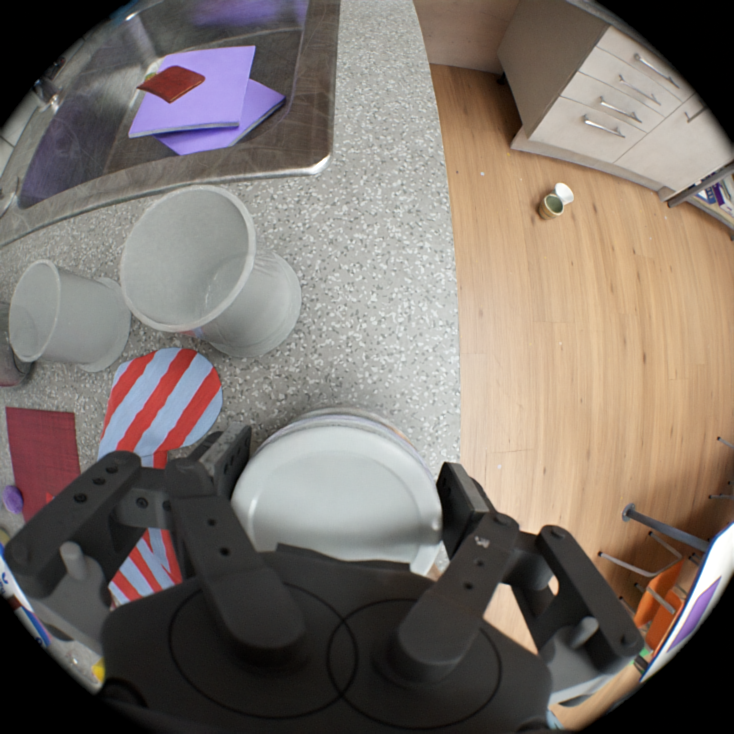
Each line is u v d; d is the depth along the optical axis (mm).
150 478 84
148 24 314
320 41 253
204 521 63
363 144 249
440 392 242
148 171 242
